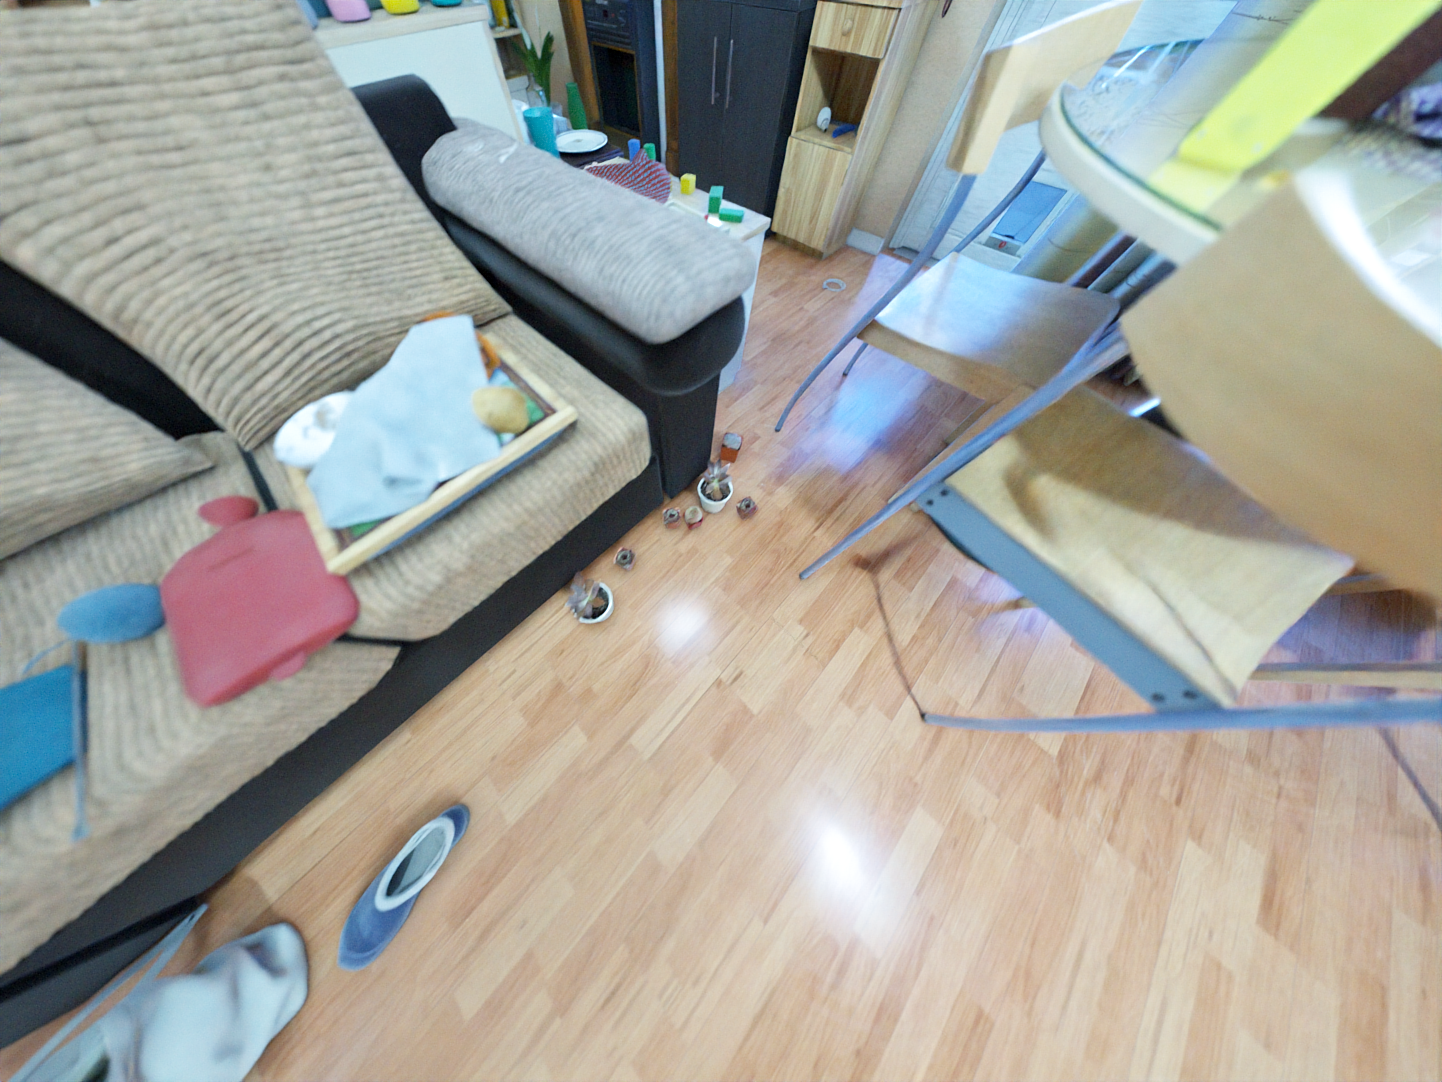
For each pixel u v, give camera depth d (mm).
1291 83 288
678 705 784
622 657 834
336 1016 577
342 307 536
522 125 1034
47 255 411
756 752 739
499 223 572
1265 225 233
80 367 535
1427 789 692
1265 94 299
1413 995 568
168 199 434
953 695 784
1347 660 805
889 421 1173
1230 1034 553
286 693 432
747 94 1369
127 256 433
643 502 873
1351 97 367
